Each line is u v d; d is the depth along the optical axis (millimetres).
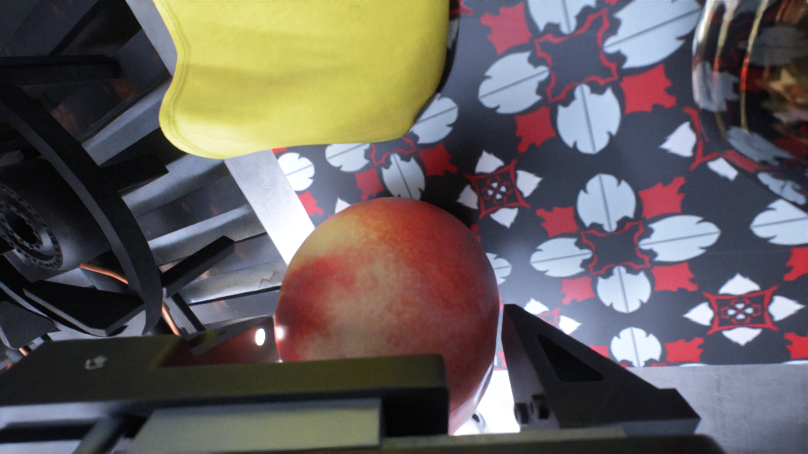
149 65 359
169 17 146
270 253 437
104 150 566
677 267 129
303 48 127
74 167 283
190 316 489
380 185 153
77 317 311
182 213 455
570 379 96
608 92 110
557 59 110
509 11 108
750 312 128
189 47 147
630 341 150
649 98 107
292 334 96
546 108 118
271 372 61
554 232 137
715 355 140
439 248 100
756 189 109
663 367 152
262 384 59
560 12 104
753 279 122
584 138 118
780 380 137
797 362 131
